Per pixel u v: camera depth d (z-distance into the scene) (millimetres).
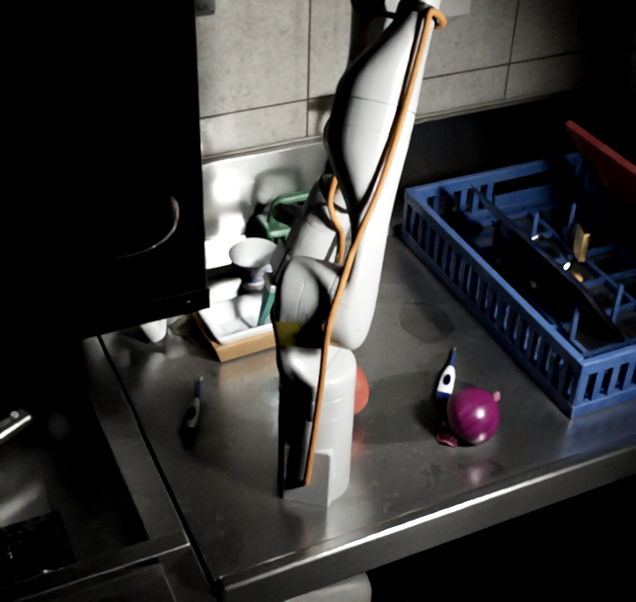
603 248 1760
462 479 1335
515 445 1388
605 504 2186
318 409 1182
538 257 1612
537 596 1971
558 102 1932
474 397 1352
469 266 1607
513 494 1313
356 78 1100
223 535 1249
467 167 1925
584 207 1891
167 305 878
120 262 834
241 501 1294
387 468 1347
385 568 2034
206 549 1231
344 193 1122
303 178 1777
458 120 1853
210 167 1684
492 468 1352
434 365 1517
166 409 1425
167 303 876
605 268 1734
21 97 720
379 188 1092
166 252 848
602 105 1985
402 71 1095
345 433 1244
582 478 1362
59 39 708
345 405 1213
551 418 1433
